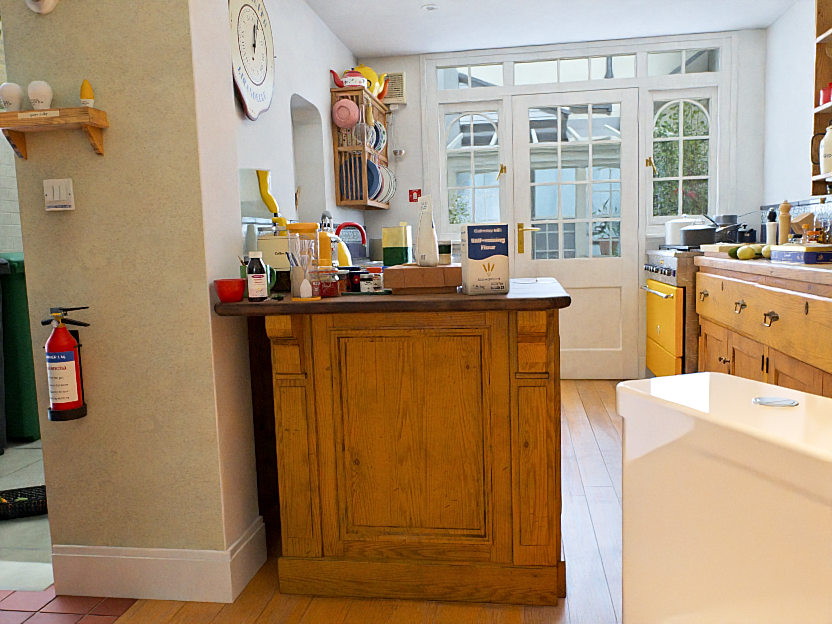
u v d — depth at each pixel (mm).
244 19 2742
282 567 1987
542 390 1825
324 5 3724
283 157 3282
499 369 1853
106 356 1945
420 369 1899
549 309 1722
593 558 2157
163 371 1925
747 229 4407
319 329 1915
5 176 4310
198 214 1858
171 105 1835
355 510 1974
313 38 3795
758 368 2837
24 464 3321
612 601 1900
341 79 4152
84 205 1904
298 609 1912
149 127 1851
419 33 4279
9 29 1878
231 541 1997
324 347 1919
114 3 1826
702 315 3705
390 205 4900
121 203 1887
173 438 1944
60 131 1889
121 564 1994
